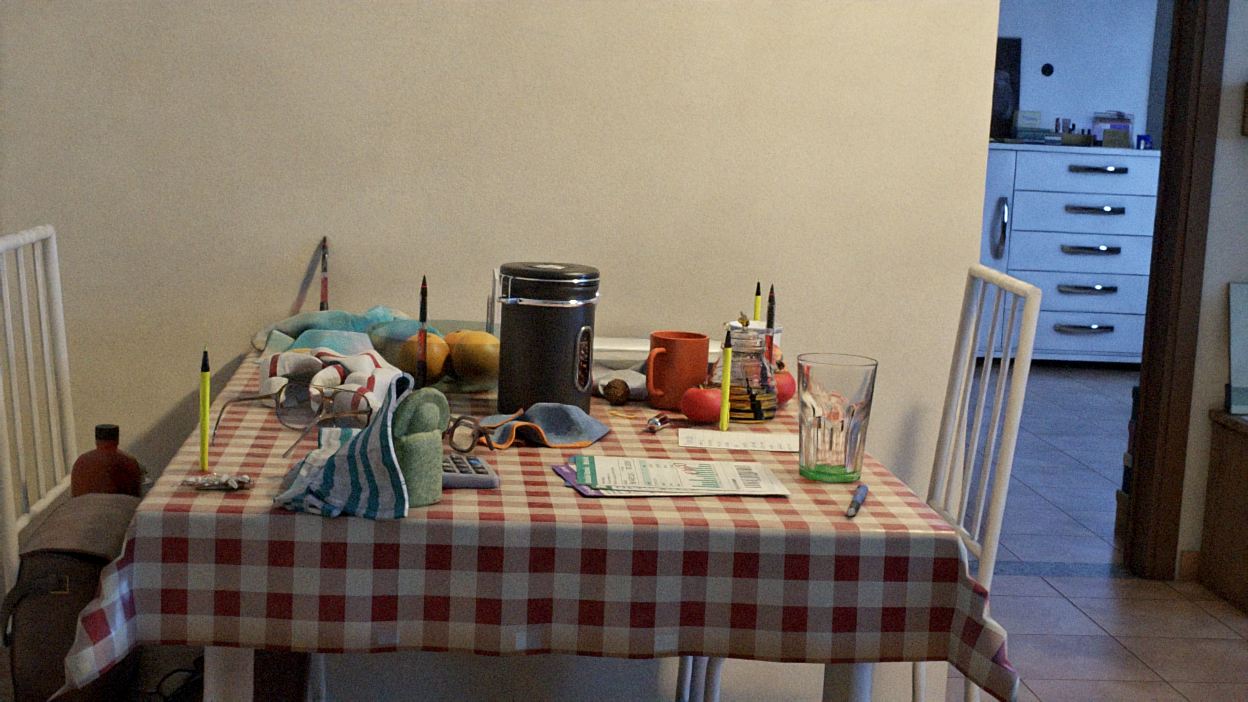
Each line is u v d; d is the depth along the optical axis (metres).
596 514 1.793
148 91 2.859
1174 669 3.957
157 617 1.737
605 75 2.917
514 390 2.282
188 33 2.851
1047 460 6.245
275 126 2.884
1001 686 1.767
